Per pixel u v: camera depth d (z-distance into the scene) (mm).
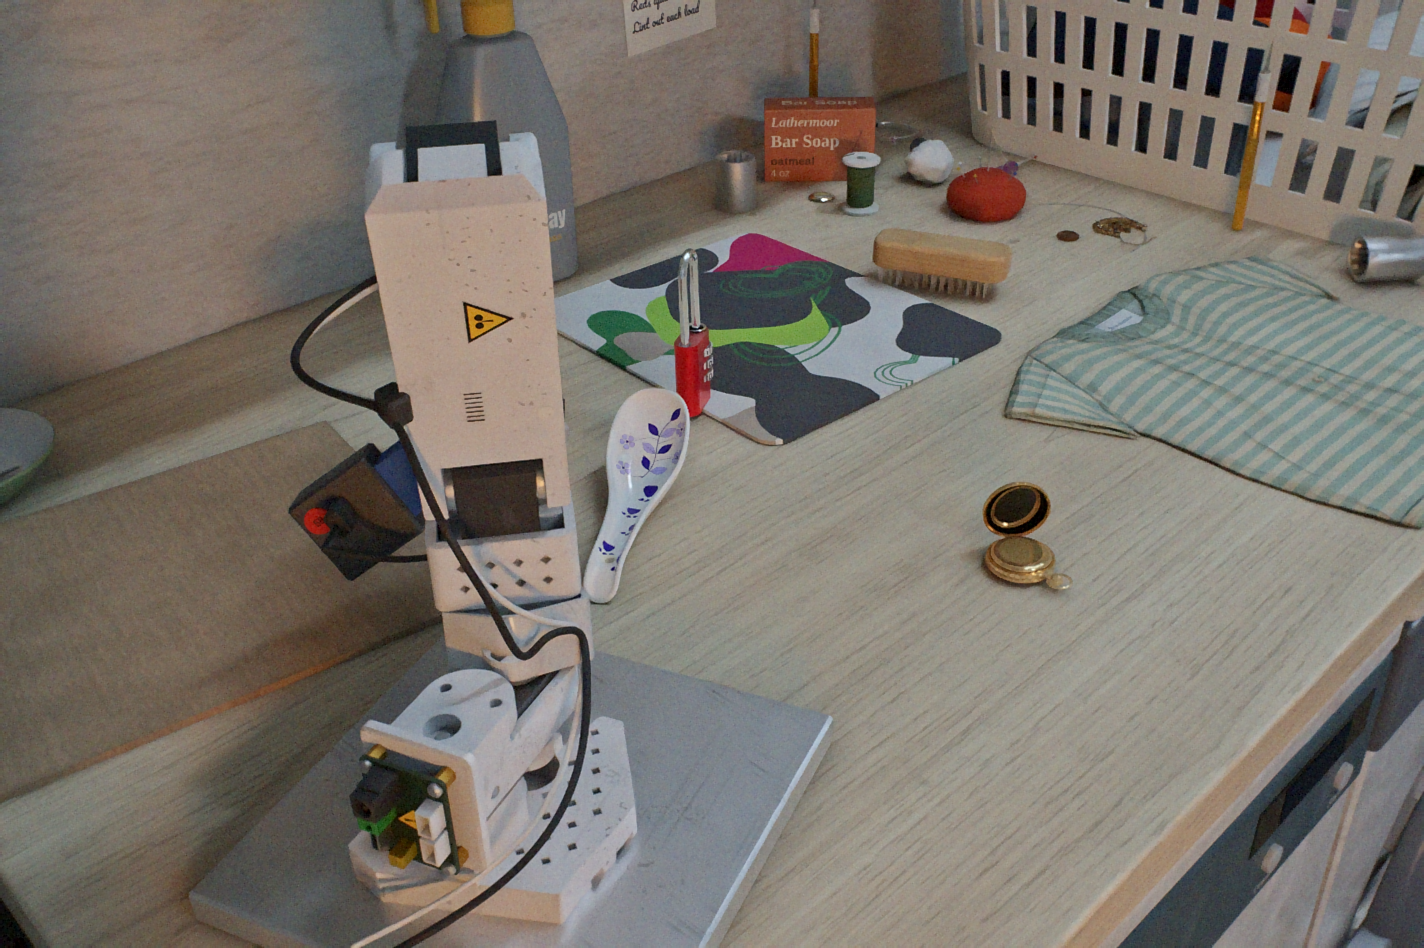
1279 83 1151
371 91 965
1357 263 976
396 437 814
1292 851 768
